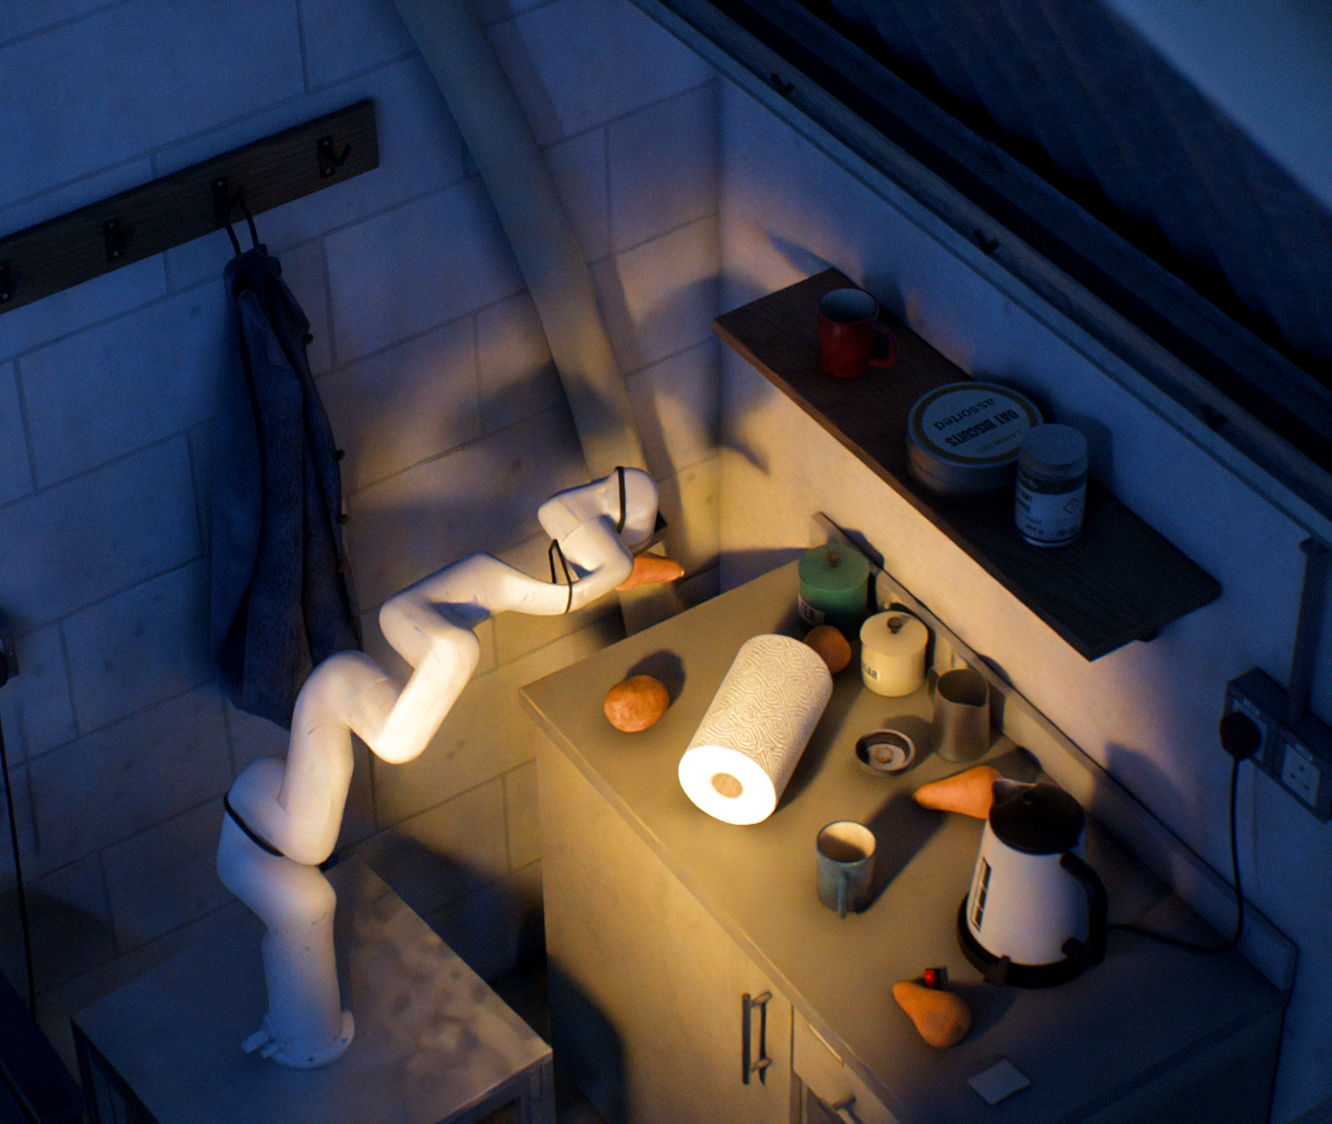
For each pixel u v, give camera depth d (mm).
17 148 4069
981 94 2944
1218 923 4230
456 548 4851
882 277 4431
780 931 4289
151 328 4330
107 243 4190
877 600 4723
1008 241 2936
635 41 4514
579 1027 5005
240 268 4233
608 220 4664
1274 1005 4164
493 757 5140
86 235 4169
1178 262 2915
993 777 4393
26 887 4749
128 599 4560
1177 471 3985
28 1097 4418
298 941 4273
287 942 4273
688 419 4969
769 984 4324
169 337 4354
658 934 4597
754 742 4376
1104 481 4134
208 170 4218
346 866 4695
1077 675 4358
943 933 4268
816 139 3457
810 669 4495
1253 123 1255
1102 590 3990
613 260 4711
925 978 4199
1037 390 4194
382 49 4289
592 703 4639
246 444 4334
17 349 4232
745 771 4372
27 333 4227
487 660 5015
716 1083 4607
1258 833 4114
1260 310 2756
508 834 5257
